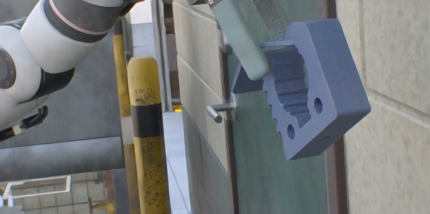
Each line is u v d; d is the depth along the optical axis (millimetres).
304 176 1360
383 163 970
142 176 3245
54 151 2560
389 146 943
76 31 921
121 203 2612
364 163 1041
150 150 3216
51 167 2567
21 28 975
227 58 2041
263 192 1743
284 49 781
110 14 913
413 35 840
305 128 733
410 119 872
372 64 972
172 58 8926
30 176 2562
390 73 916
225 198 2348
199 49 2595
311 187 1321
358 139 1055
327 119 699
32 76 970
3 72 977
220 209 2491
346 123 710
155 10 7569
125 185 2605
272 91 779
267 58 779
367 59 988
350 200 1120
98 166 2585
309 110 723
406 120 882
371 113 993
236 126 2010
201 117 2726
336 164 1124
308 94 721
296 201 1439
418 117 858
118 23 7572
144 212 3274
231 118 2077
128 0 903
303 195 1382
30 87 977
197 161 2991
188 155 3316
